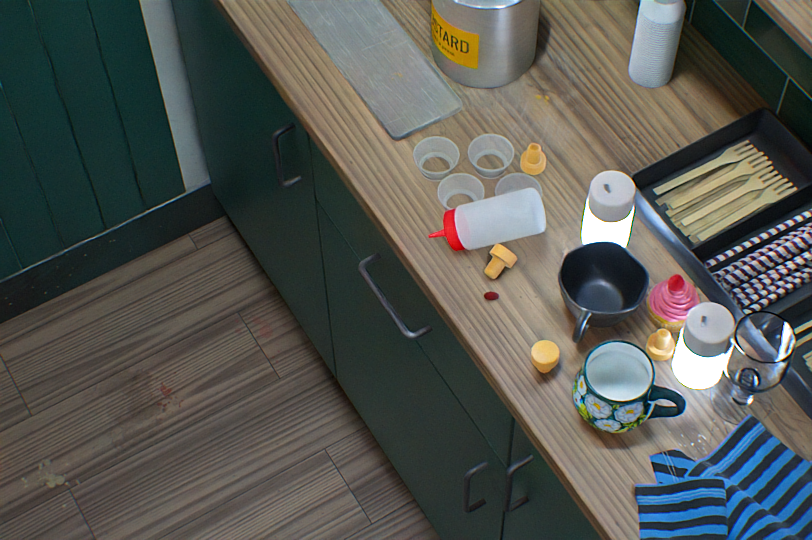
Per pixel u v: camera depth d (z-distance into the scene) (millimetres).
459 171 1937
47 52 2408
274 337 2862
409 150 1957
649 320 1806
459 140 1966
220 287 2928
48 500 2674
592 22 2083
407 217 1896
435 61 2035
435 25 1971
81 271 2898
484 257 1860
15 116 2478
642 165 1940
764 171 1913
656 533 1635
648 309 1783
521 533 2027
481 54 1953
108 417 2768
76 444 2737
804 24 1588
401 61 2043
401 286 1993
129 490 2683
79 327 2879
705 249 1832
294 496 2674
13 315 2885
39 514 2659
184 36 2495
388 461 2711
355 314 2312
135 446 2733
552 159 1947
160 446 2733
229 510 2659
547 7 2100
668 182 1904
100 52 2488
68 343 2859
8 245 2722
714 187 1899
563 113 1990
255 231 2725
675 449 1697
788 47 1890
